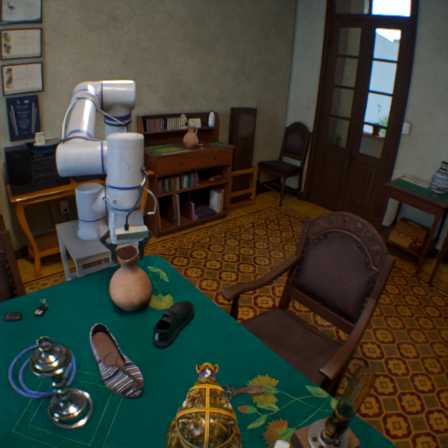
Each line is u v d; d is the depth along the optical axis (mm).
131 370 741
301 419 663
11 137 2108
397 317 2058
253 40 3194
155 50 2579
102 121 2549
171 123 2860
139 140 792
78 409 623
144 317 968
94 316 952
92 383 726
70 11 2000
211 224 3300
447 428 1213
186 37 2706
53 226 2611
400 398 1437
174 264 2590
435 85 2450
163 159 2651
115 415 652
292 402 709
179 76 2835
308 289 1359
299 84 3706
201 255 2741
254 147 3842
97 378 742
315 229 1320
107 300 1027
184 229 3147
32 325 881
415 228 2693
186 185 2960
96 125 2529
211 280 2419
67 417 602
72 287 1071
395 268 2664
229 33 2972
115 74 2451
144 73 2609
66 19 2010
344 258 1204
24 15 1797
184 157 2781
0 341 800
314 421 656
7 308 931
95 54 2274
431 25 2272
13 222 2361
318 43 3322
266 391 740
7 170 1989
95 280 1120
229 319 974
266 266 2632
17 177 1967
